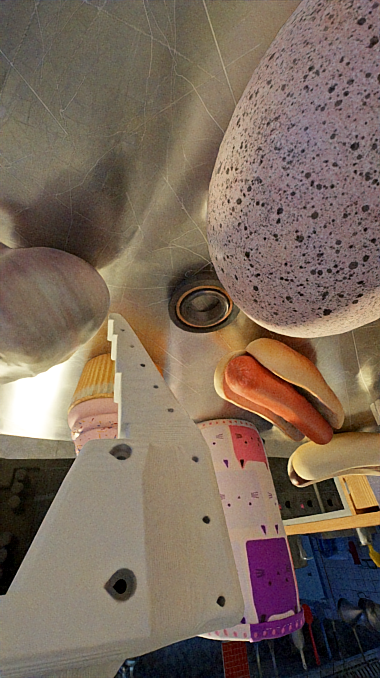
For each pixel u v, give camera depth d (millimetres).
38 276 74
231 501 191
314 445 279
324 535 1895
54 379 178
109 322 106
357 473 294
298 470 272
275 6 56
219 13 56
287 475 1668
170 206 92
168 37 59
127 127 73
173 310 123
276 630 149
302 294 53
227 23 58
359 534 1830
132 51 61
